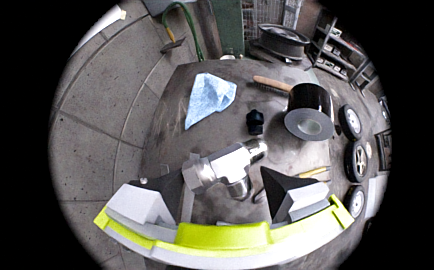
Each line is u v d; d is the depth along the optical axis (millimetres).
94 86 113
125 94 221
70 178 69
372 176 572
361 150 680
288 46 456
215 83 312
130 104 251
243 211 234
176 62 422
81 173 100
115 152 215
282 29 461
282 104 291
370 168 632
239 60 369
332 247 497
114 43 109
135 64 215
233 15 373
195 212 249
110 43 98
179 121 325
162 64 337
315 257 536
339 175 846
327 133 169
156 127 335
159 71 336
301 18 699
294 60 566
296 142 257
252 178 253
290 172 240
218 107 311
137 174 304
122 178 236
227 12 353
